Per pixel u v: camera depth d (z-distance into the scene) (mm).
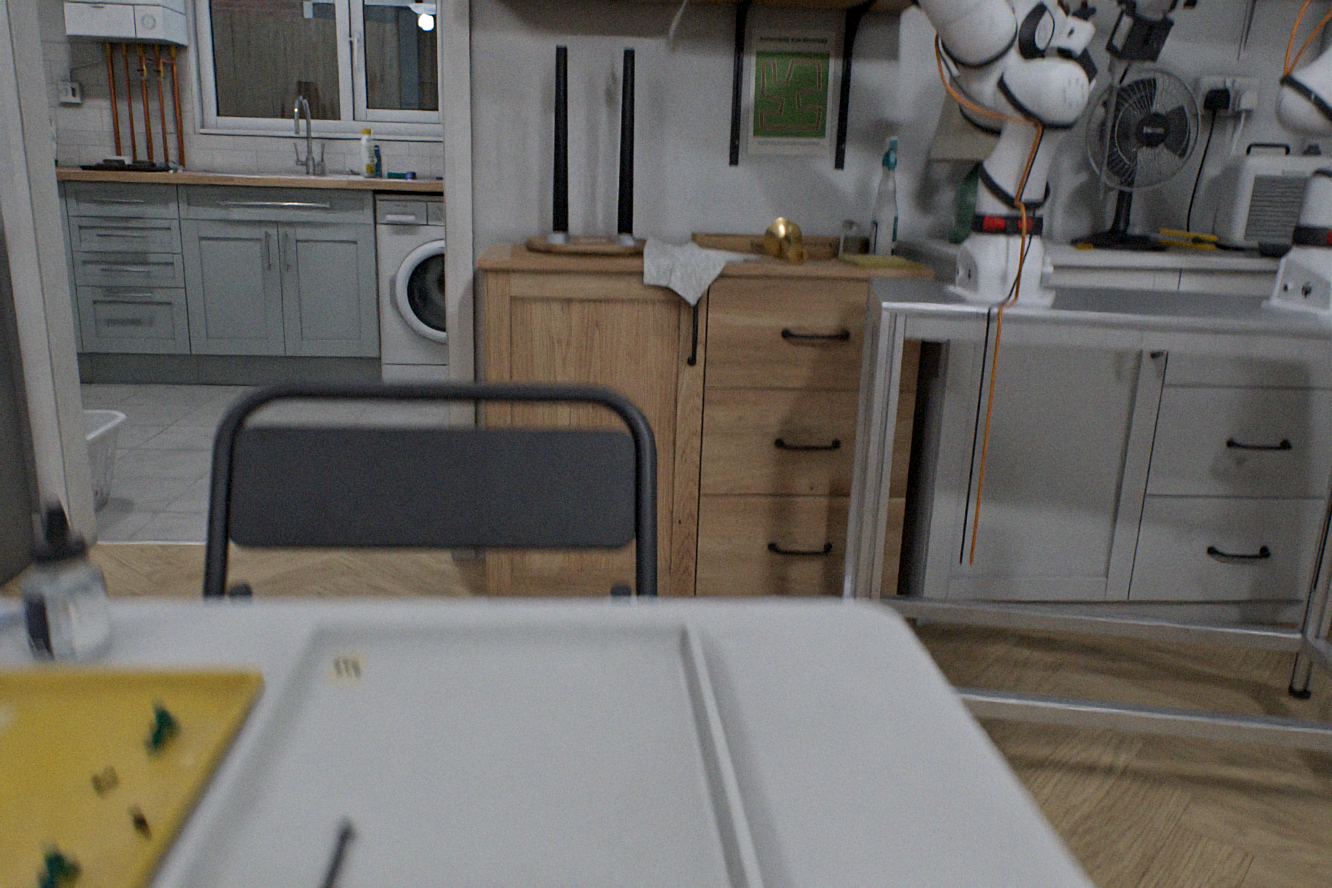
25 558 2577
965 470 2319
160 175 4289
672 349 2227
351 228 4440
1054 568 2399
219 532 1007
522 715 538
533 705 548
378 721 528
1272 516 2397
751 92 2482
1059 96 1644
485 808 460
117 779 473
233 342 4529
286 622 644
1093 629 2167
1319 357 1596
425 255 4478
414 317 4545
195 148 4844
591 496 1041
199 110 4819
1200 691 2159
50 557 573
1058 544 2384
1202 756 1916
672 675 585
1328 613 2086
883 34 2471
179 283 4446
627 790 477
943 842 454
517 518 1031
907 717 557
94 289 4427
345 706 541
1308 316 1678
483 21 2397
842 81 2489
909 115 2525
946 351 2255
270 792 467
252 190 4370
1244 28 2527
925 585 2377
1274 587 2446
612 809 463
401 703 546
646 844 440
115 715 525
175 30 4572
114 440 3039
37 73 2434
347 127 4926
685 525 2326
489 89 2437
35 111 2427
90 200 4339
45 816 445
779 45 2458
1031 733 1975
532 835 443
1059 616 2170
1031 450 2318
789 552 2317
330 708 539
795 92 2489
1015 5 1940
